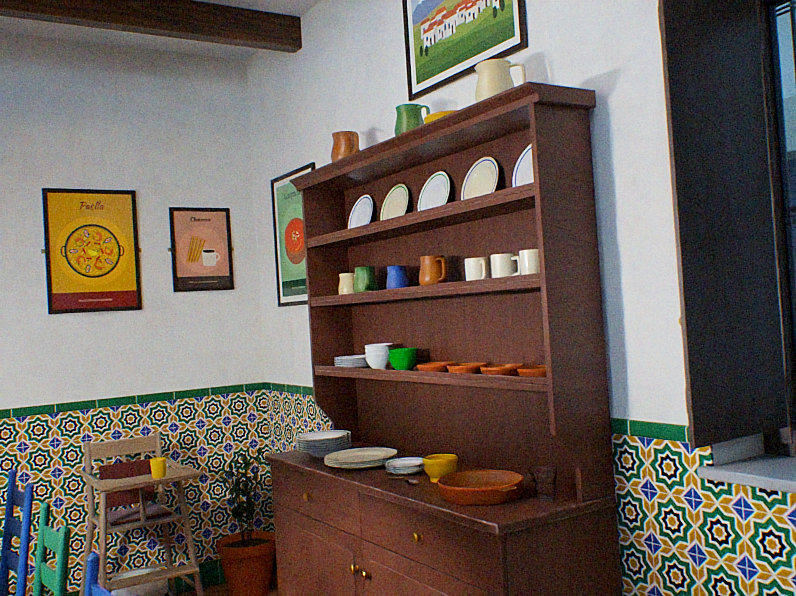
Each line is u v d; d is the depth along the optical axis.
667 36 1.916
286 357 4.374
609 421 2.369
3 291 3.947
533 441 2.647
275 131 4.378
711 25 2.018
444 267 2.844
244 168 4.650
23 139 4.032
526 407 2.669
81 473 3.852
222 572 4.440
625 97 2.304
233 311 4.568
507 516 2.187
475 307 2.882
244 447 4.548
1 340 3.931
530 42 2.632
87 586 1.775
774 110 2.158
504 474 2.528
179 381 4.383
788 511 1.918
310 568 3.129
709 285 1.953
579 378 2.314
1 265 3.949
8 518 2.958
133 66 4.343
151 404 4.287
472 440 2.928
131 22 3.608
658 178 2.217
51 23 3.936
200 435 4.418
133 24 3.612
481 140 2.750
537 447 2.631
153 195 4.363
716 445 2.111
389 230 3.017
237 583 4.145
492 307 2.800
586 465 2.311
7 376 3.936
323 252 3.600
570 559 2.259
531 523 2.172
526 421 2.672
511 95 2.312
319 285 3.581
